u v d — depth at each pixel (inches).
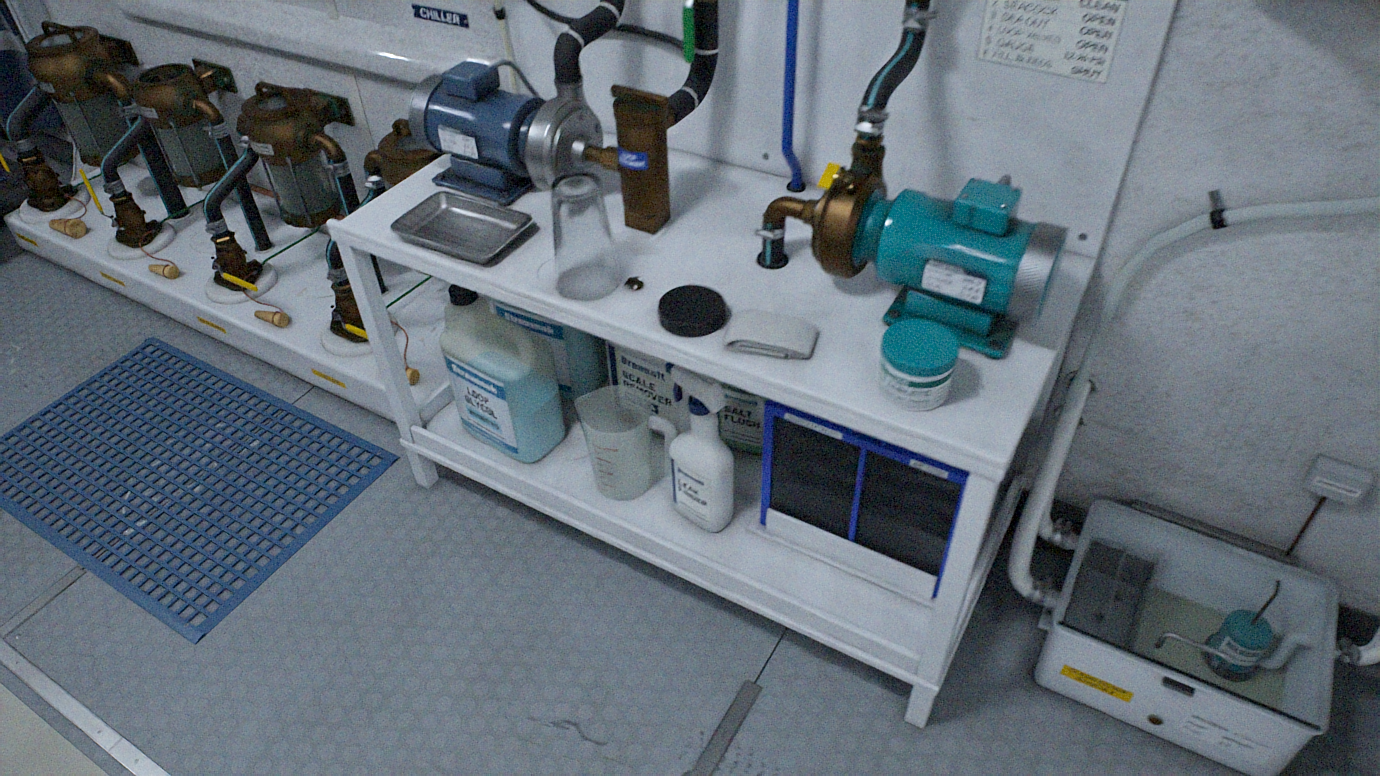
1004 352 42.32
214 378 77.00
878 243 42.27
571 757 51.47
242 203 80.83
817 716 52.90
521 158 51.74
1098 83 42.71
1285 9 37.52
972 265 40.47
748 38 50.87
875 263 42.94
